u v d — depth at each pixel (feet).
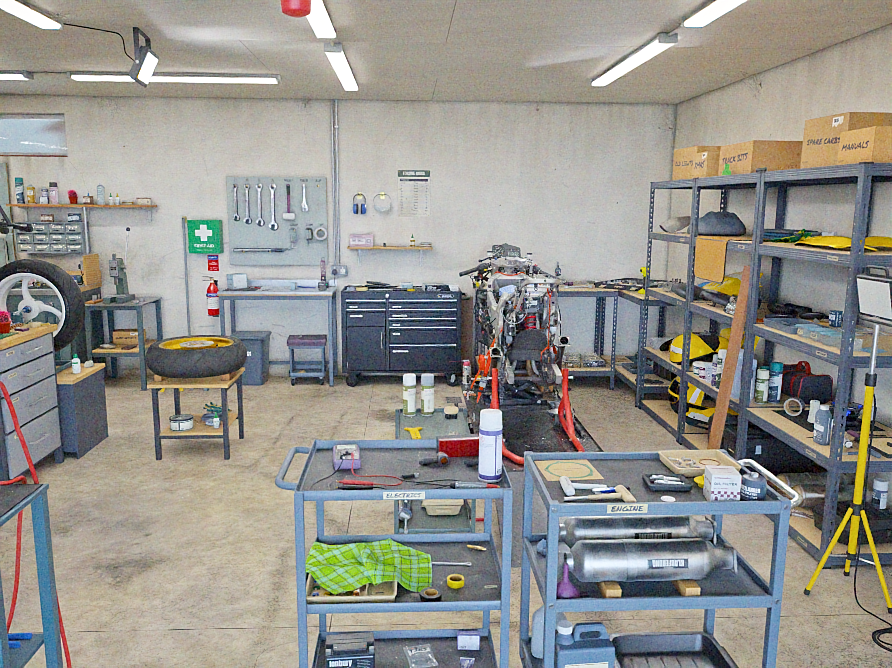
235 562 11.094
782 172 12.170
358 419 18.527
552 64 16.286
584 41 13.999
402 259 22.772
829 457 10.817
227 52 15.249
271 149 22.005
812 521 12.130
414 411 11.831
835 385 14.115
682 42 14.034
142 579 10.574
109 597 10.086
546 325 15.494
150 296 22.583
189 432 15.477
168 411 19.127
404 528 10.537
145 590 10.274
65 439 15.431
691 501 6.795
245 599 10.058
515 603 10.002
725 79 18.072
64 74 17.593
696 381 15.801
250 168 22.070
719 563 7.029
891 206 12.474
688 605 6.768
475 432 15.099
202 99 21.660
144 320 22.701
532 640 7.997
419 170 22.321
